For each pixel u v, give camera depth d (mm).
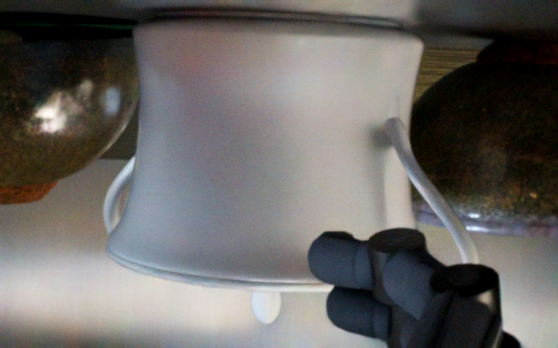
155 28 284
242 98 273
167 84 284
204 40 273
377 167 286
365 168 283
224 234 275
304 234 274
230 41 270
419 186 283
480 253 923
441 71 656
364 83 278
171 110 284
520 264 929
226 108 275
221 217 276
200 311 899
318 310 912
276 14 274
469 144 366
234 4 246
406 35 287
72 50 369
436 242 917
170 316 897
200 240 276
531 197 353
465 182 365
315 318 912
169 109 285
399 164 295
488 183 360
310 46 269
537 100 364
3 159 377
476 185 362
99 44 377
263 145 274
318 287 271
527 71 377
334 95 275
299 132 274
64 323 887
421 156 382
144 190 293
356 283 205
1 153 374
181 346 901
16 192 402
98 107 386
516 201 355
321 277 209
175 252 278
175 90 282
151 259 281
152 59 288
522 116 361
